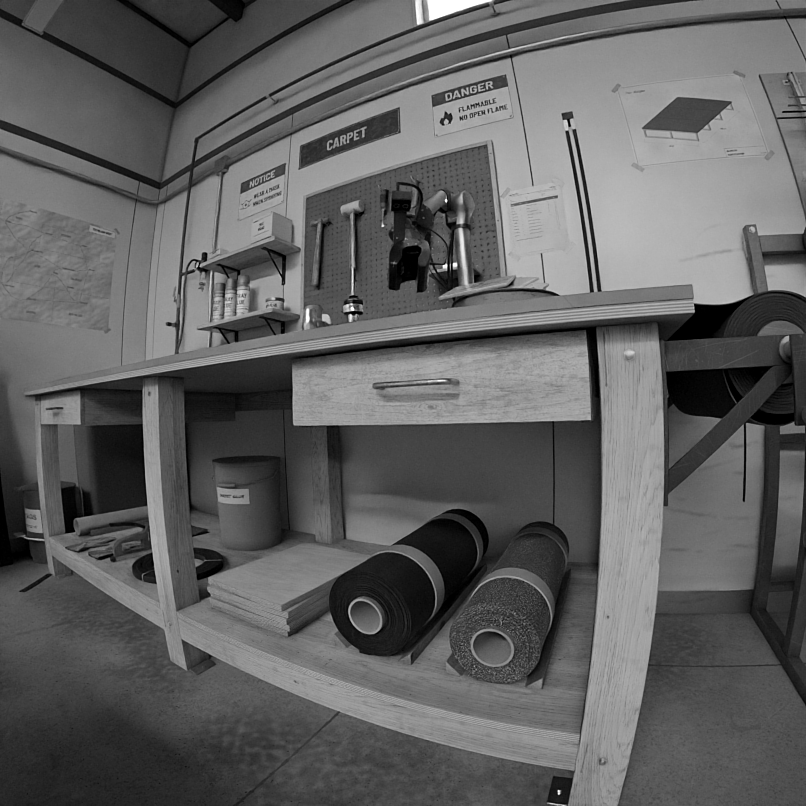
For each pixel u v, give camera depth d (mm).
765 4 959
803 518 776
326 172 1889
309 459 1882
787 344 435
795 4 899
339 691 741
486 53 1523
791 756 475
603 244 1335
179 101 2620
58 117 1840
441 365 658
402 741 761
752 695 688
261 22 2252
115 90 2164
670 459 1227
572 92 1364
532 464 1441
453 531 1171
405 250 830
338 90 1883
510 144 1484
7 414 1719
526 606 726
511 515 1469
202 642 942
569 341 570
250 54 2256
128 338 2446
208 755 669
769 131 1031
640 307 487
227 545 1575
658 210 1242
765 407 488
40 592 1308
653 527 509
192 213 2384
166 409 1036
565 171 1390
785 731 542
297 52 2055
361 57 1835
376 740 765
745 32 1020
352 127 1827
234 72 2326
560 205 1400
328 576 1104
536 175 1440
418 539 1061
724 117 1104
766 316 487
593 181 1344
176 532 1031
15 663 821
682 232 1207
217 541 1666
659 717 717
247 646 860
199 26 2485
